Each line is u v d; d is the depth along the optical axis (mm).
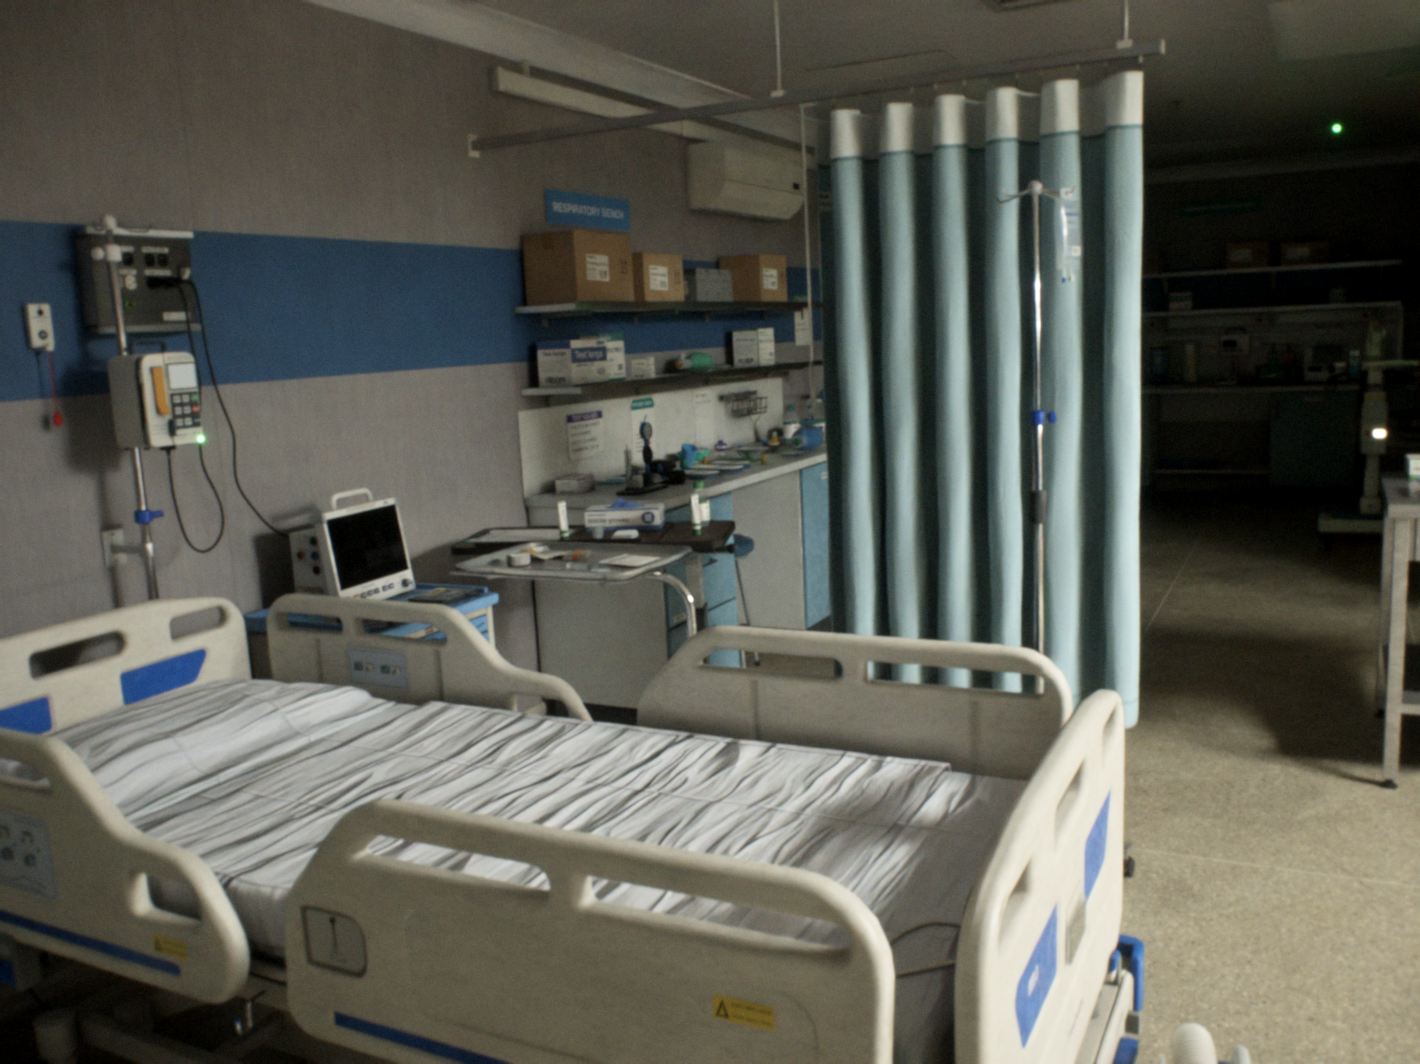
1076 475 3394
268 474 3419
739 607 5612
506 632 4436
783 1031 1307
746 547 5088
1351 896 2979
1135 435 3299
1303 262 8993
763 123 6221
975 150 3471
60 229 2827
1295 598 6075
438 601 3337
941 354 3473
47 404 2814
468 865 1837
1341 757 3905
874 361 3704
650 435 4555
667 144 5382
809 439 5559
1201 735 4186
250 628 3266
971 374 3491
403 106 3862
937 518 3706
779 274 5903
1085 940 1753
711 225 5781
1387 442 8834
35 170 2765
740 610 5612
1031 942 1417
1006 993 1311
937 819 1927
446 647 2705
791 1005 1296
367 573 3376
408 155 3891
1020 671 2110
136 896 1823
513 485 4448
